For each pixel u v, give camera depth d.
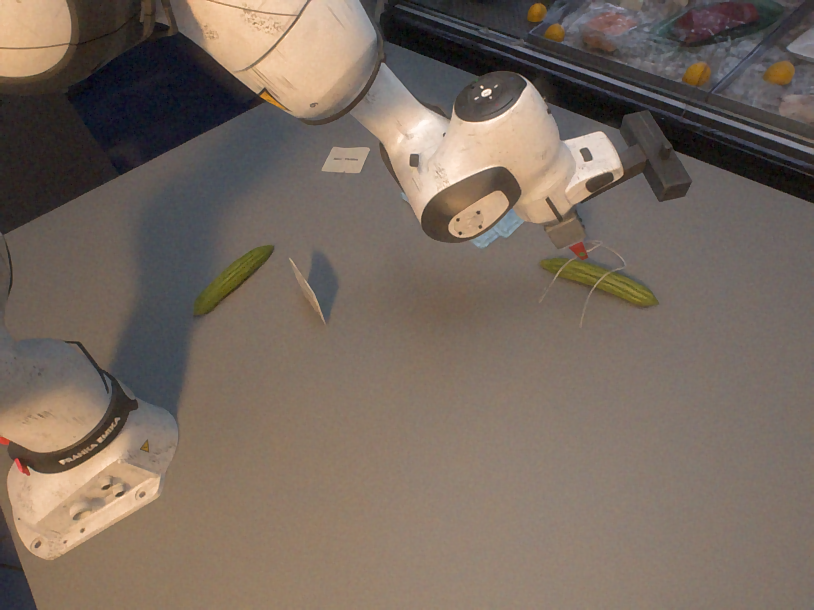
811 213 0.846
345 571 0.559
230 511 0.613
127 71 3.128
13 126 1.698
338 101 0.372
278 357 0.756
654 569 0.533
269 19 0.302
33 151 1.779
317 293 0.832
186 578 0.569
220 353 0.770
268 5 0.297
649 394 0.662
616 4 1.573
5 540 1.314
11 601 1.217
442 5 1.803
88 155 1.989
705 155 1.210
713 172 0.937
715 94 1.238
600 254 0.830
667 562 0.536
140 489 0.634
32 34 0.226
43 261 0.949
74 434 0.532
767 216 0.851
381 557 0.565
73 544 0.598
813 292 0.742
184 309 0.837
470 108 0.449
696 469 0.595
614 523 0.565
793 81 1.269
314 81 0.342
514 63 1.502
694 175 0.936
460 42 1.625
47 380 0.475
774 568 0.523
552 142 0.478
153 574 0.575
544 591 0.529
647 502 0.576
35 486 0.562
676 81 1.293
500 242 0.870
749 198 0.883
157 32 0.294
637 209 0.891
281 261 0.890
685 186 0.510
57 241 0.984
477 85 0.461
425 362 0.726
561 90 1.418
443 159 0.480
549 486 0.598
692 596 0.514
